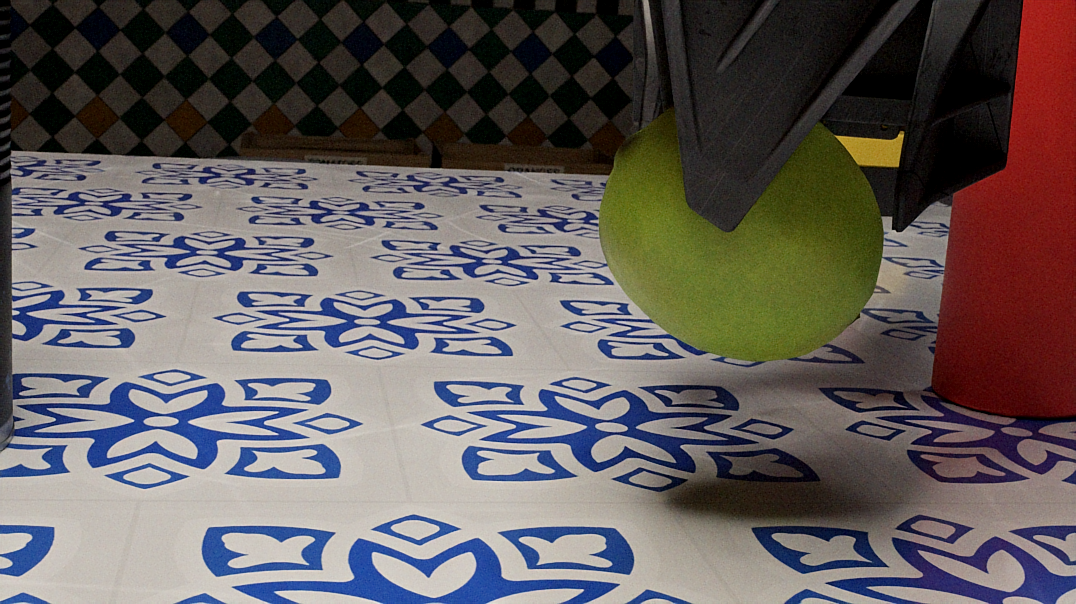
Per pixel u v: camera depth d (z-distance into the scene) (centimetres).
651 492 40.2
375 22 344.5
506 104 353.0
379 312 59.8
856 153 95.8
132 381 47.7
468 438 44.0
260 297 61.1
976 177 43.4
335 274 66.8
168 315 57.0
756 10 31.6
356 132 348.9
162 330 54.6
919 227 93.1
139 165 98.7
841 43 32.1
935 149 42.4
